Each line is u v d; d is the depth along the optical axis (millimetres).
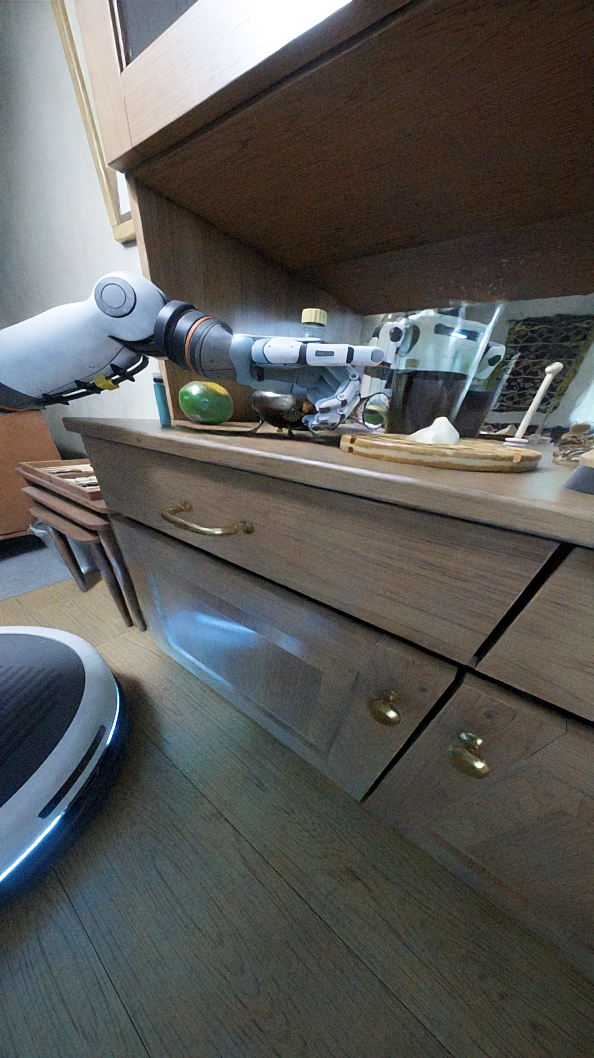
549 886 305
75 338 271
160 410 394
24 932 392
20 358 283
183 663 687
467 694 245
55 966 371
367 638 284
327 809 537
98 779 472
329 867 469
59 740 419
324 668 357
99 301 252
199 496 331
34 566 1195
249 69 230
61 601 1015
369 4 188
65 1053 323
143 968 374
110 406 1159
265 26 214
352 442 258
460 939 413
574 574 162
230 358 273
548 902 319
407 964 391
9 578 1108
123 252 775
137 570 565
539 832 276
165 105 274
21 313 1211
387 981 378
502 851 323
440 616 224
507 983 383
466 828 348
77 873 444
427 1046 340
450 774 309
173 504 372
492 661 217
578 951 328
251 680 502
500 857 330
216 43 233
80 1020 340
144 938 395
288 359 249
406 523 204
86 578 1151
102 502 635
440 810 353
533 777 256
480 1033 350
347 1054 333
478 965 394
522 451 259
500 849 323
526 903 350
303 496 245
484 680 247
